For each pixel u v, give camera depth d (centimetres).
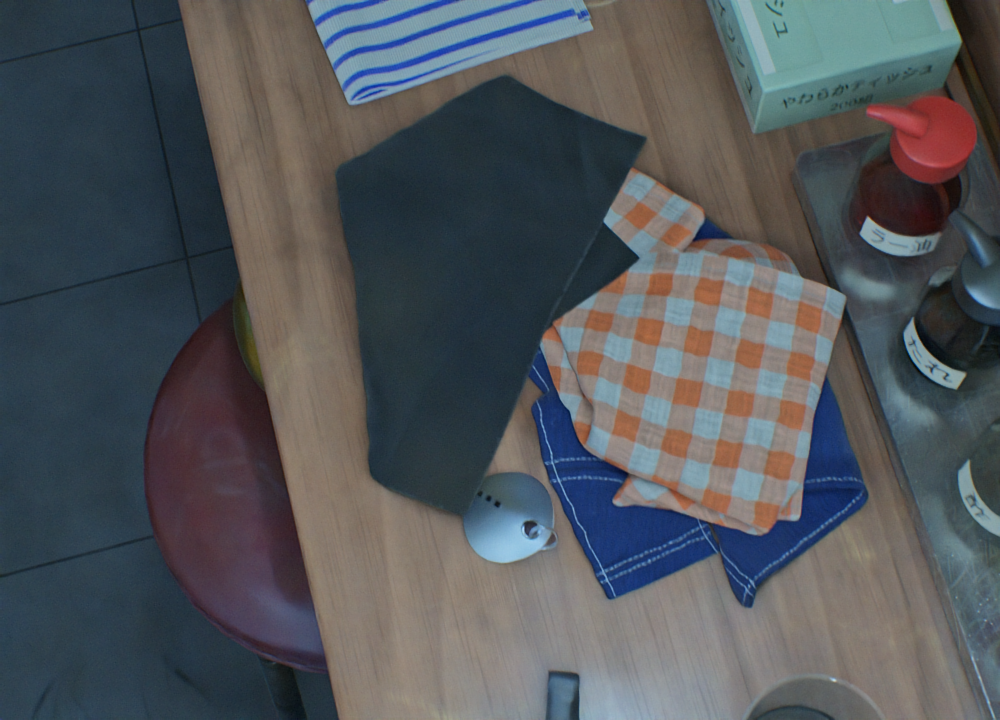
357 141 94.8
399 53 96.2
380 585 85.9
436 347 89.9
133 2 194.0
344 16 96.7
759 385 86.0
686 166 93.8
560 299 89.0
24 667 167.2
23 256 183.0
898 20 91.1
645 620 84.9
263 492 115.9
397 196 91.7
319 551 86.5
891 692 83.4
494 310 89.8
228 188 94.0
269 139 95.0
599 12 97.4
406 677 84.2
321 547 86.6
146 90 189.9
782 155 93.9
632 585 85.3
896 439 87.5
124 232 183.7
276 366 90.2
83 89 190.1
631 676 84.0
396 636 84.9
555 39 96.8
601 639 84.6
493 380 89.3
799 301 87.2
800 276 90.1
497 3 97.3
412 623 85.1
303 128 95.2
